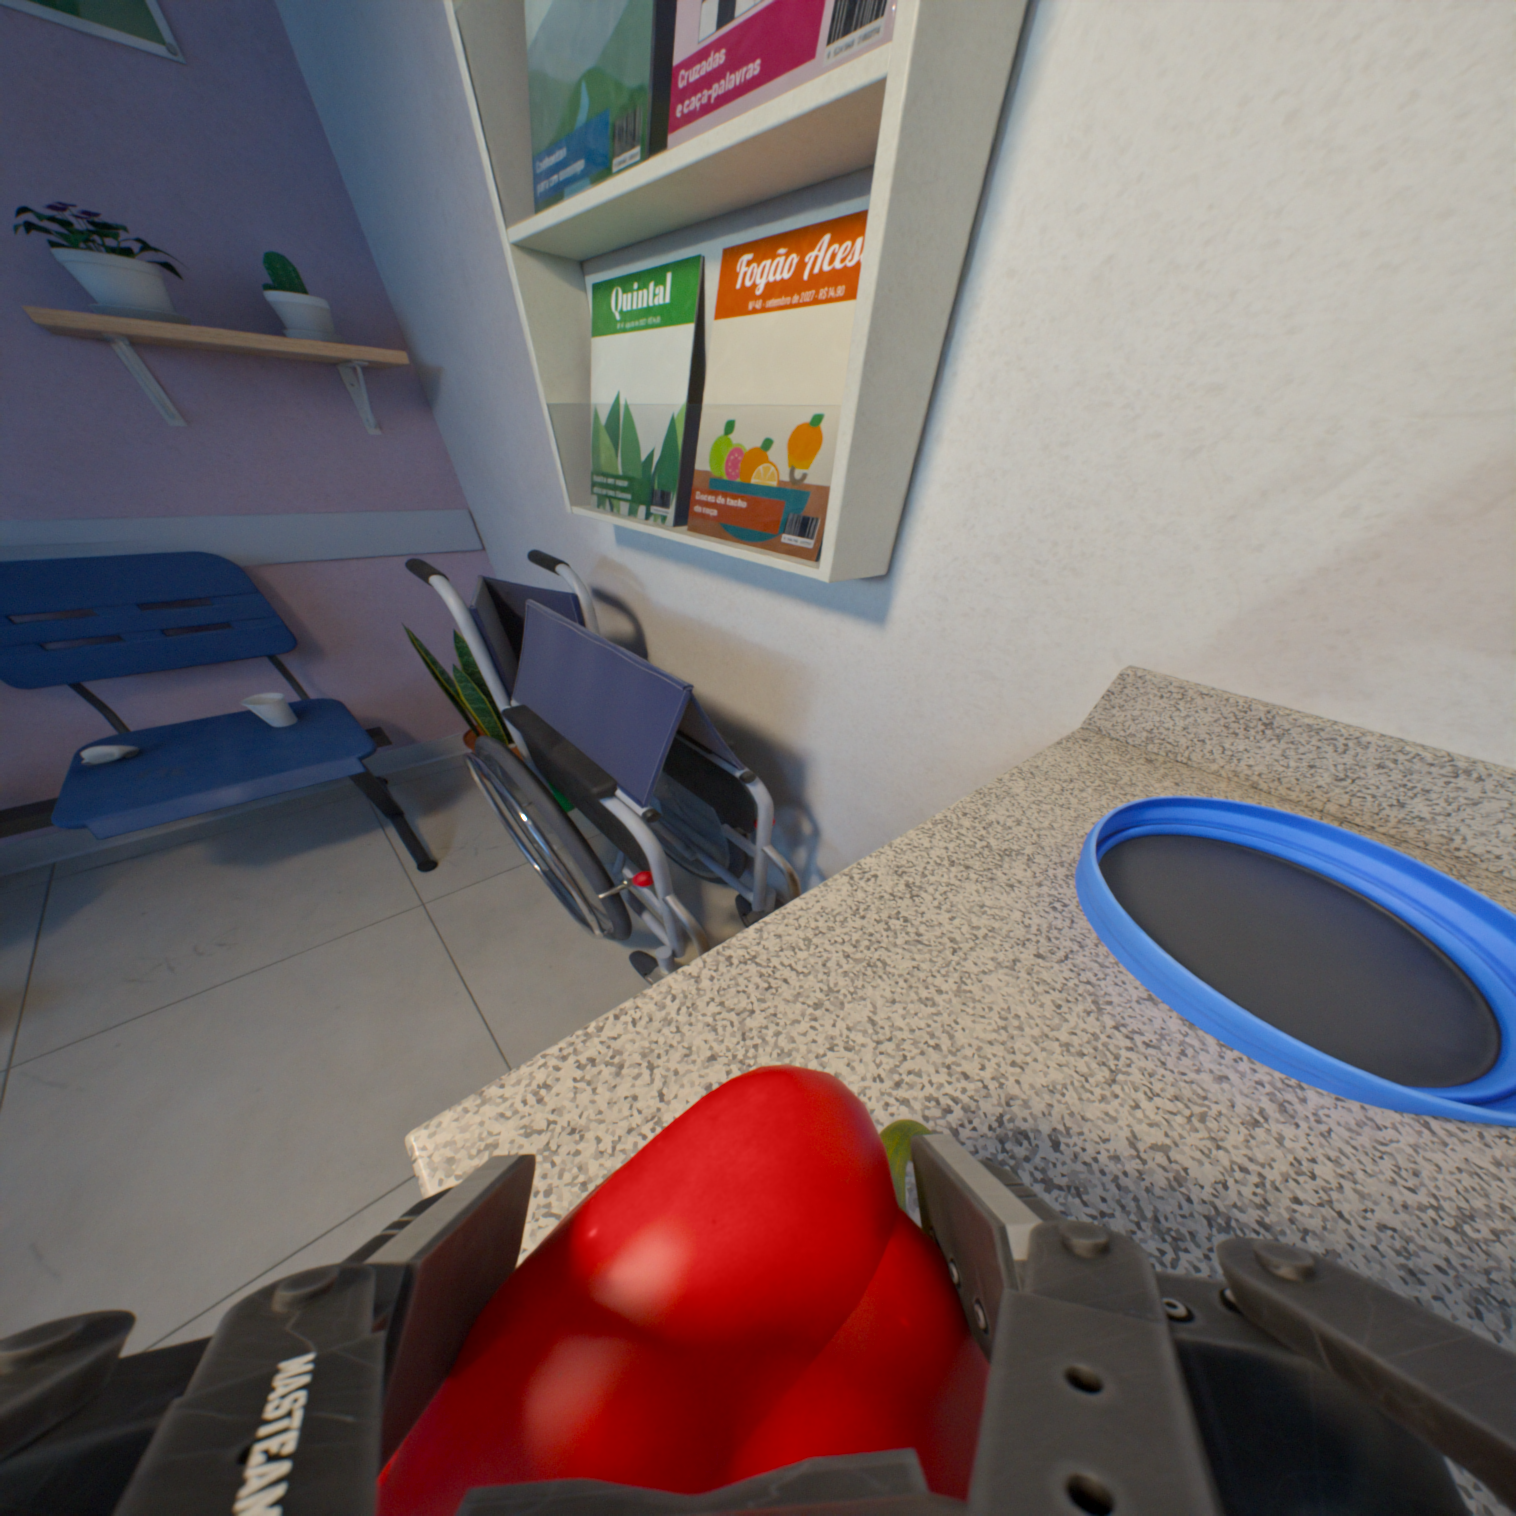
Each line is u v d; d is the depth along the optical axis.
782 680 0.696
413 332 0.962
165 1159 0.734
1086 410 0.318
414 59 0.582
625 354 0.544
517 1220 0.083
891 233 0.278
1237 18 0.216
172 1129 0.765
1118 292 0.282
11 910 1.073
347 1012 0.928
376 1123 0.785
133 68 0.692
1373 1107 0.175
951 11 0.231
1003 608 0.422
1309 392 0.253
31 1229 0.665
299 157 0.809
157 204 0.763
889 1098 0.170
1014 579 0.404
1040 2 0.250
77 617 0.931
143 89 0.704
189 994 0.941
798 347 0.400
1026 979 0.211
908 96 0.242
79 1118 0.770
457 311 0.805
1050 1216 0.071
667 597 0.800
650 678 0.529
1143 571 0.340
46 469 0.852
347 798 1.442
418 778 1.541
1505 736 0.266
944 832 0.289
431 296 0.840
